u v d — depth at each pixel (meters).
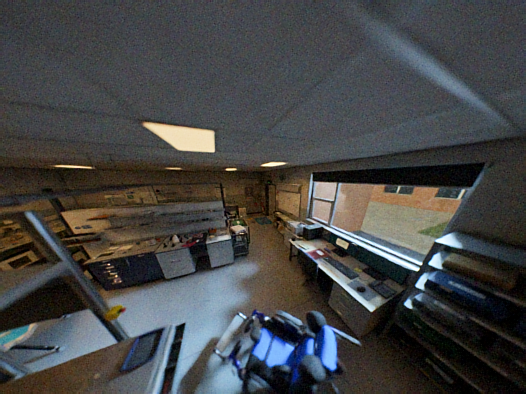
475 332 0.886
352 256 1.980
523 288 0.762
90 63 0.278
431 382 1.096
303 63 0.281
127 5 0.185
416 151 1.241
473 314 0.847
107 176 3.837
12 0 0.179
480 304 0.841
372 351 1.293
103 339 1.403
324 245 2.303
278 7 0.188
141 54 0.258
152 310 1.707
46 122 0.567
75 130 0.664
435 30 0.219
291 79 0.327
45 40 0.231
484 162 0.980
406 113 0.508
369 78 0.325
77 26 0.210
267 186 5.291
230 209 5.649
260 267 2.508
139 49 0.248
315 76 0.318
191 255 2.273
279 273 2.349
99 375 0.726
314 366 0.630
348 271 1.651
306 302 1.802
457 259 0.943
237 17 0.199
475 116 0.537
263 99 0.410
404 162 1.330
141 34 0.222
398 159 1.370
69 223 1.862
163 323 1.554
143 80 0.327
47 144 0.931
